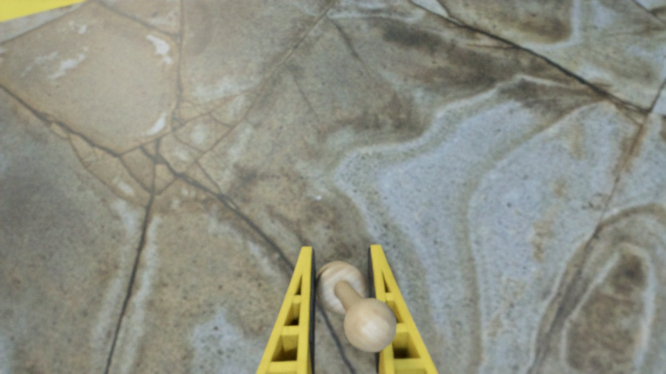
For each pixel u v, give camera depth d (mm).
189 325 288
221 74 338
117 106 339
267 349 161
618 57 311
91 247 309
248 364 277
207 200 311
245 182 312
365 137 312
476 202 292
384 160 306
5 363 292
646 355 257
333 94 324
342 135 314
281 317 172
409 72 323
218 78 337
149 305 294
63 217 318
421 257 285
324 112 321
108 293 299
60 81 351
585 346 262
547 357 262
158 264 301
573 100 305
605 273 272
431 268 283
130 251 306
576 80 309
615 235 278
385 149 308
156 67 346
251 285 291
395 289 181
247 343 281
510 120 306
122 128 333
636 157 290
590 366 259
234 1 356
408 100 317
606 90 305
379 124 314
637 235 276
